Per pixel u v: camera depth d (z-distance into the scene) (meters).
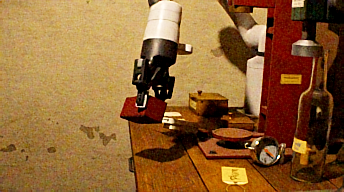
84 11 1.643
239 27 1.349
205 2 1.691
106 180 1.806
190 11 1.693
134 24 1.678
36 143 1.737
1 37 1.626
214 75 1.762
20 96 1.686
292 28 0.938
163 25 0.874
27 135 1.725
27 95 1.688
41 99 1.699
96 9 1.647
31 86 1.682
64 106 1.716
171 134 1.138
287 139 0.995
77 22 1.649
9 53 1.643
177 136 1.121
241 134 0.997
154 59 0.861
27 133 1.723
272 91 0.964
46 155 1.753
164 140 1.076
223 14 1.710
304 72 0.964
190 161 0.915
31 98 1.693
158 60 0.870
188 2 1.683
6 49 1.638
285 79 0.961
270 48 0.989
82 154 1.769
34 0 1.611
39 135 1.731
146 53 0.865
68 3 1.629
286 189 0.761
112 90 1.725
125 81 1.723
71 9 1.636
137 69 0.826
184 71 1.743
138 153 0.960
